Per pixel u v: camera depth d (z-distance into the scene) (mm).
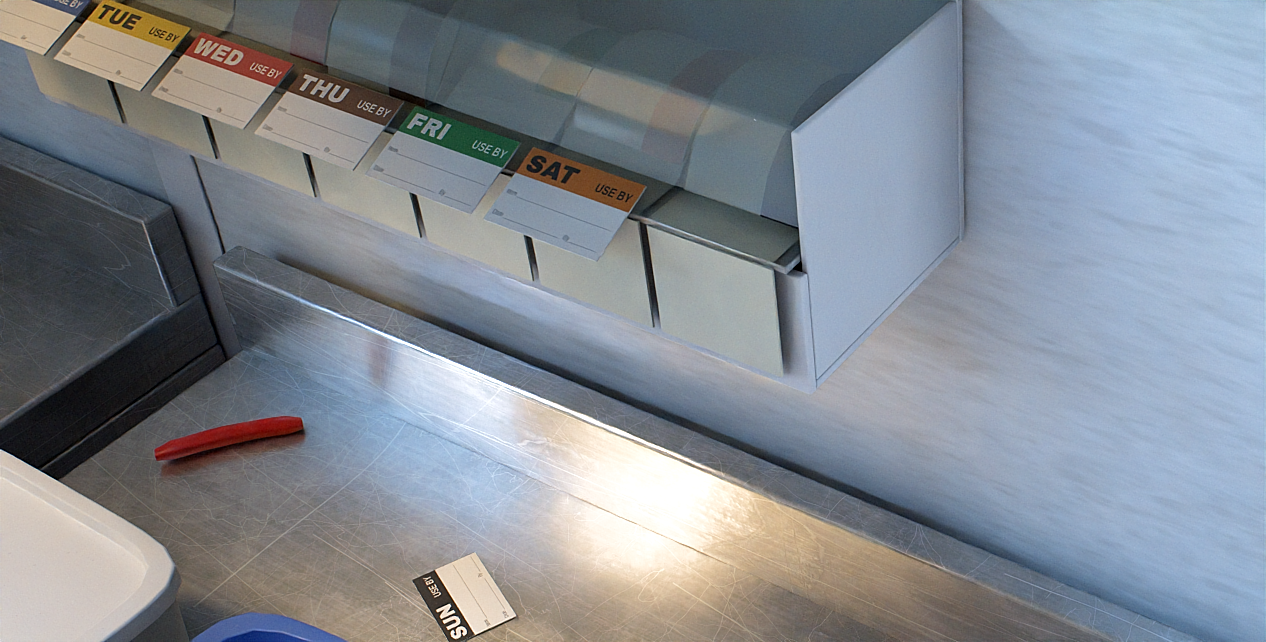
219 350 1041
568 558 848
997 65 633
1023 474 749
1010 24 620
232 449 909
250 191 939
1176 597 743
